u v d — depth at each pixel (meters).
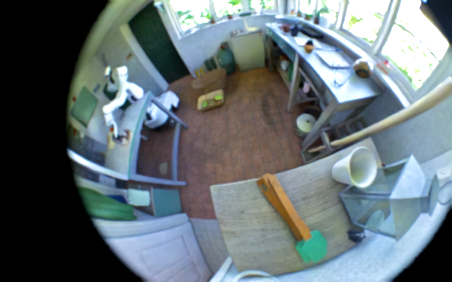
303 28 0.875
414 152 0.268
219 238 0.732
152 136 1.368
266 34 1.453
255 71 1.870
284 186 0.248
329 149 0.580
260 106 1.494
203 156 1.203
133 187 0.546
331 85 0.493
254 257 0.149
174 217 0.645
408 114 0.118
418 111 0.087
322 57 0.611
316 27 0.797
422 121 0.210
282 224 0.200
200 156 1.204
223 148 1.246
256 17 1.281
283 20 0.903
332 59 0.609
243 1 1.004
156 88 1.719
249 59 1.677
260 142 1.262
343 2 0.427
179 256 0.305
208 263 0.495
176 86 1.933
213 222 0.832
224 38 1.486
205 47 1.509
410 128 0.306
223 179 1.078
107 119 0.280
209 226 0.801
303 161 1.134
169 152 1.229
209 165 1.152
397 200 0.060
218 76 1.728
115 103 0.390
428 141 0.163
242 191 0.246
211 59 1.727
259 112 1.450
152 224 0.343
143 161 1.139
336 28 0.701
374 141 0.650
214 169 1.130
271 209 0.222
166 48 1.289
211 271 0.414
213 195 0.239
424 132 0.196
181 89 1.849
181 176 1.076
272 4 1.162
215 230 0.782
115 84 0.410
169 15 0.701
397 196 0.064
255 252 0.159
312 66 0.570
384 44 0.365
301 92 1.298
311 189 0.238
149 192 0.566
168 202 0.730
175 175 0.899
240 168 1.133
